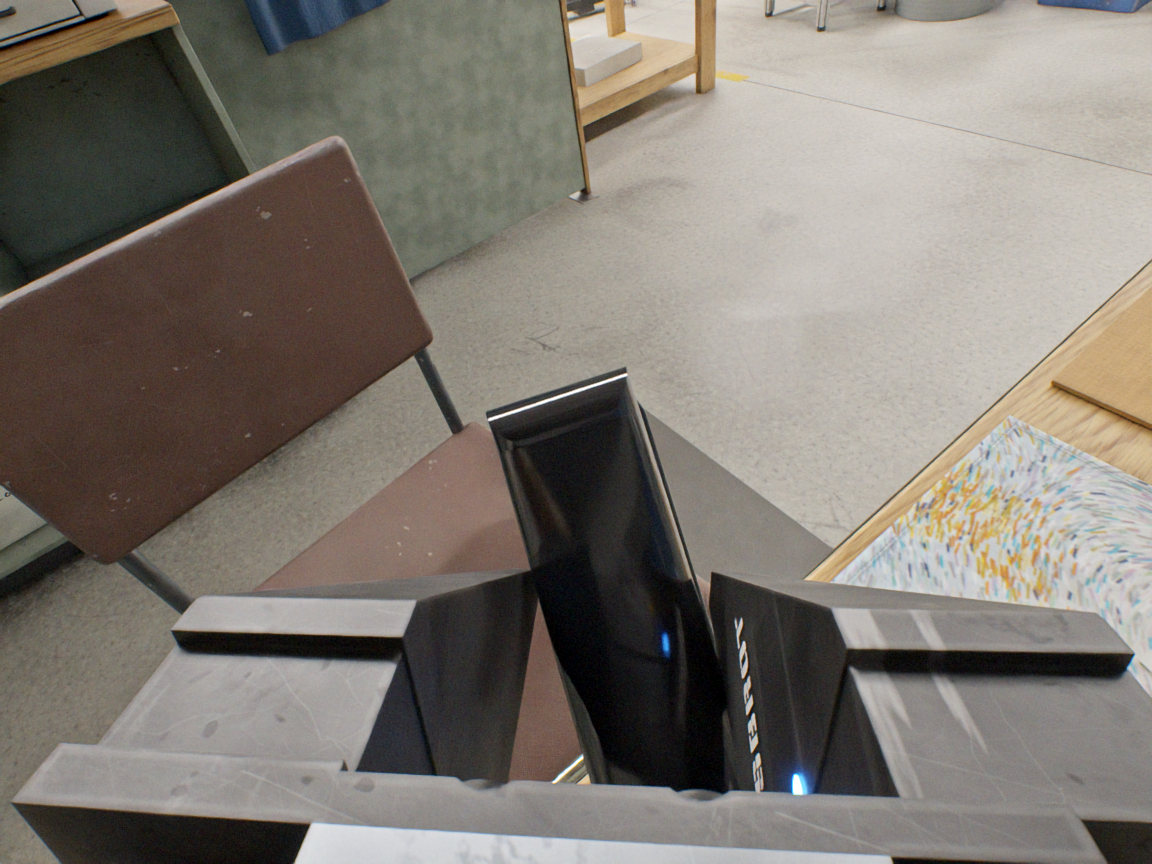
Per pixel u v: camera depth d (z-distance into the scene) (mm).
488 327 1807
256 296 570
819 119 2363
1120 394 387
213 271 538
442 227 1973
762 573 1147
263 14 1338
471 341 1775
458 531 718
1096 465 360
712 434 1397
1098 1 2626
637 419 137
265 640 64
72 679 1238
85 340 494
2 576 1344
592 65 2515
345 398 673
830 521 1201
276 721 56
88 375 504
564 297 1846
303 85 1537
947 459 382
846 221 1875
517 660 127
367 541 729
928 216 1824
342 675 60
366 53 1583
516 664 126
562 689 576
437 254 2013
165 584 635
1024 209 1772
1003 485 361
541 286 1905
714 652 131
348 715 56
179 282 524
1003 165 1944
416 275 2009
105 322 498
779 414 1404
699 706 125
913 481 377
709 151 2330
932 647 57
